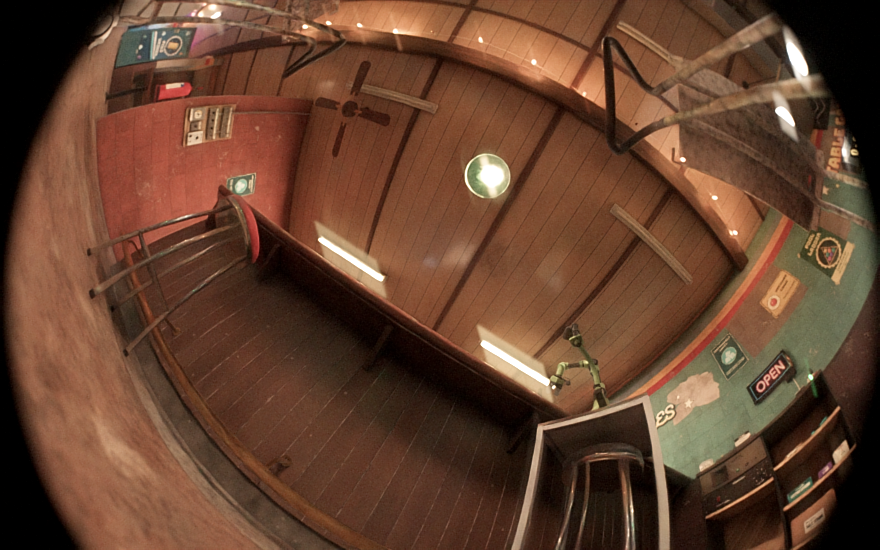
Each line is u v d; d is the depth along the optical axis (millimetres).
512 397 1147
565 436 944
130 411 212
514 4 1183
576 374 2932
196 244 1146
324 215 3191
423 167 2428
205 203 1894
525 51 1475
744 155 260
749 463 451
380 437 948
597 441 894
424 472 902
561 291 2529
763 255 1061
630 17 809
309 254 1218
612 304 2356
